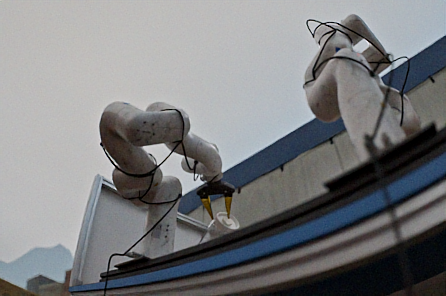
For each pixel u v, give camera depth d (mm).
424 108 1570
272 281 350
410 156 287
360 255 278
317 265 315
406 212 259
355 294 822
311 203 374
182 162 943
